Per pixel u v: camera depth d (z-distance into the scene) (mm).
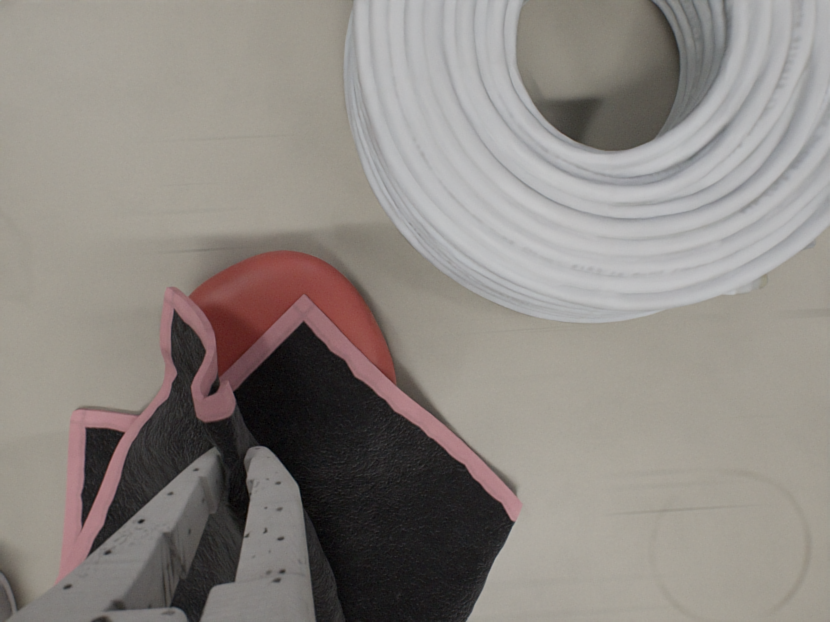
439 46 156
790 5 161
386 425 205
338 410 200
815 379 226
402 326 220
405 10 157
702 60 180
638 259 163
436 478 220
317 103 212
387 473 214
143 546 128
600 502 228
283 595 101
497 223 162
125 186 212
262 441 200
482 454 225
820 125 164
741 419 226
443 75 156
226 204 214
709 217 161
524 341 221
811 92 160
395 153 164
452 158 160
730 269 165
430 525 220
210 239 215
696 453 227
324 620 192
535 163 160
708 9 176
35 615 109
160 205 213
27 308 215
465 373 222
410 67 158
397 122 160
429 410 223
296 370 199
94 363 217
